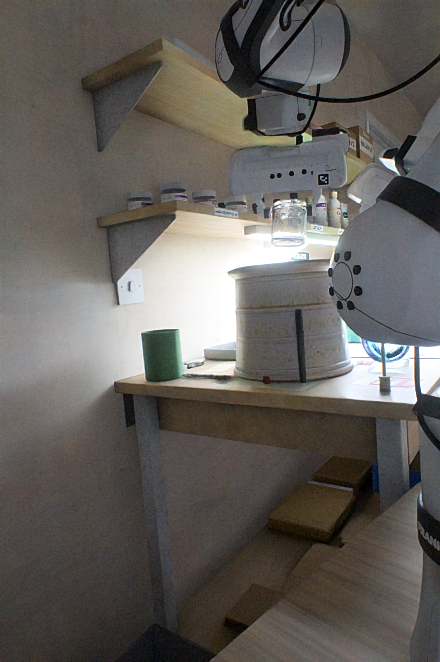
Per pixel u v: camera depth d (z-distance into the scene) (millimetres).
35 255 902
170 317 1236
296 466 1881
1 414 840
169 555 1100
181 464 1266
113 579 1058
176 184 942
